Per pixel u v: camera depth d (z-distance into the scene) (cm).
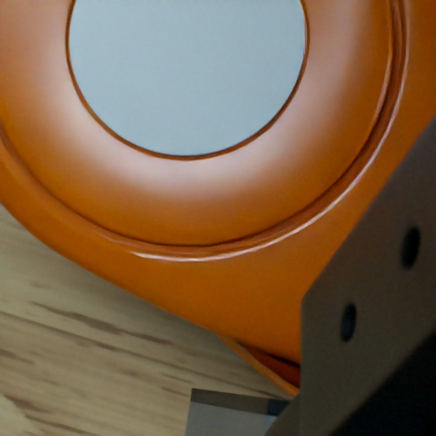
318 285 7.4
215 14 11.8
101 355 19.1
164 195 11.9
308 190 11.8
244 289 11.8
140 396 19.2
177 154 11.8
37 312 19.0
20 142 11.9
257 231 11.8
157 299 12.0
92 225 12.1
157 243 11.9
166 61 11.8
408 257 6.1
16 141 11.9
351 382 6.4
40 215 12.0
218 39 11.8
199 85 11.8
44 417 19.2
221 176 11.8
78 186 11.9
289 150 11.8
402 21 11.7
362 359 6.3
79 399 19.2
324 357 7.0
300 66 11.7
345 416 6.4
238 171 11.8
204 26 11.8
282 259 11.8
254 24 11.7
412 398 6.1
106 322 19.1
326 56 11.7
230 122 11.8
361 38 11.7
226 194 11.8
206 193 11.8
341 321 6.8
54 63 11.9
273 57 11.7
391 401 6.2
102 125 11.9
